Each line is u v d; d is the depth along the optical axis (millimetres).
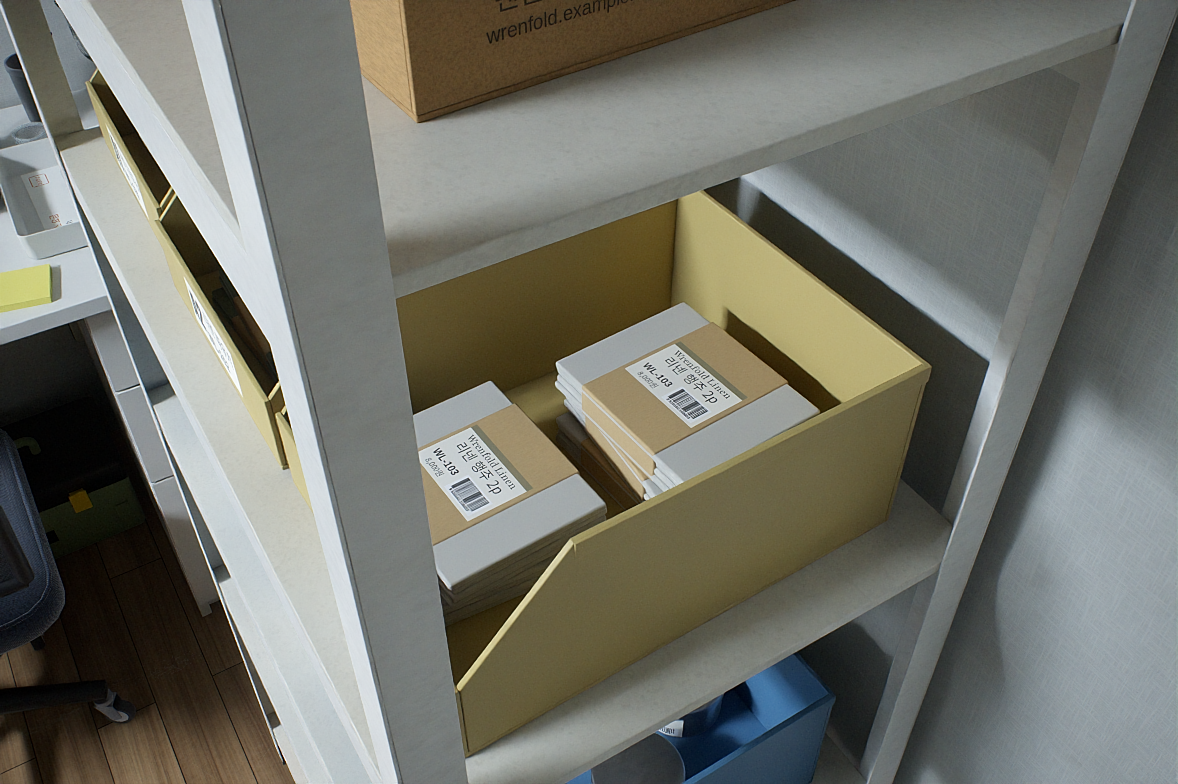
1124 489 600
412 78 375
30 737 1806
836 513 654
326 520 384
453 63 381
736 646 633
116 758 1779
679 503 549
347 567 385
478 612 643
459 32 375
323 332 319
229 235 361
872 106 395
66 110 1033
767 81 409
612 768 873
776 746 823
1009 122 577
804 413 663
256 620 1032
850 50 427
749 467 566
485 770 578
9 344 2089
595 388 677
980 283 637
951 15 449
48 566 1492
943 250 653
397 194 355
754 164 378
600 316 789
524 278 726
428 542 400
